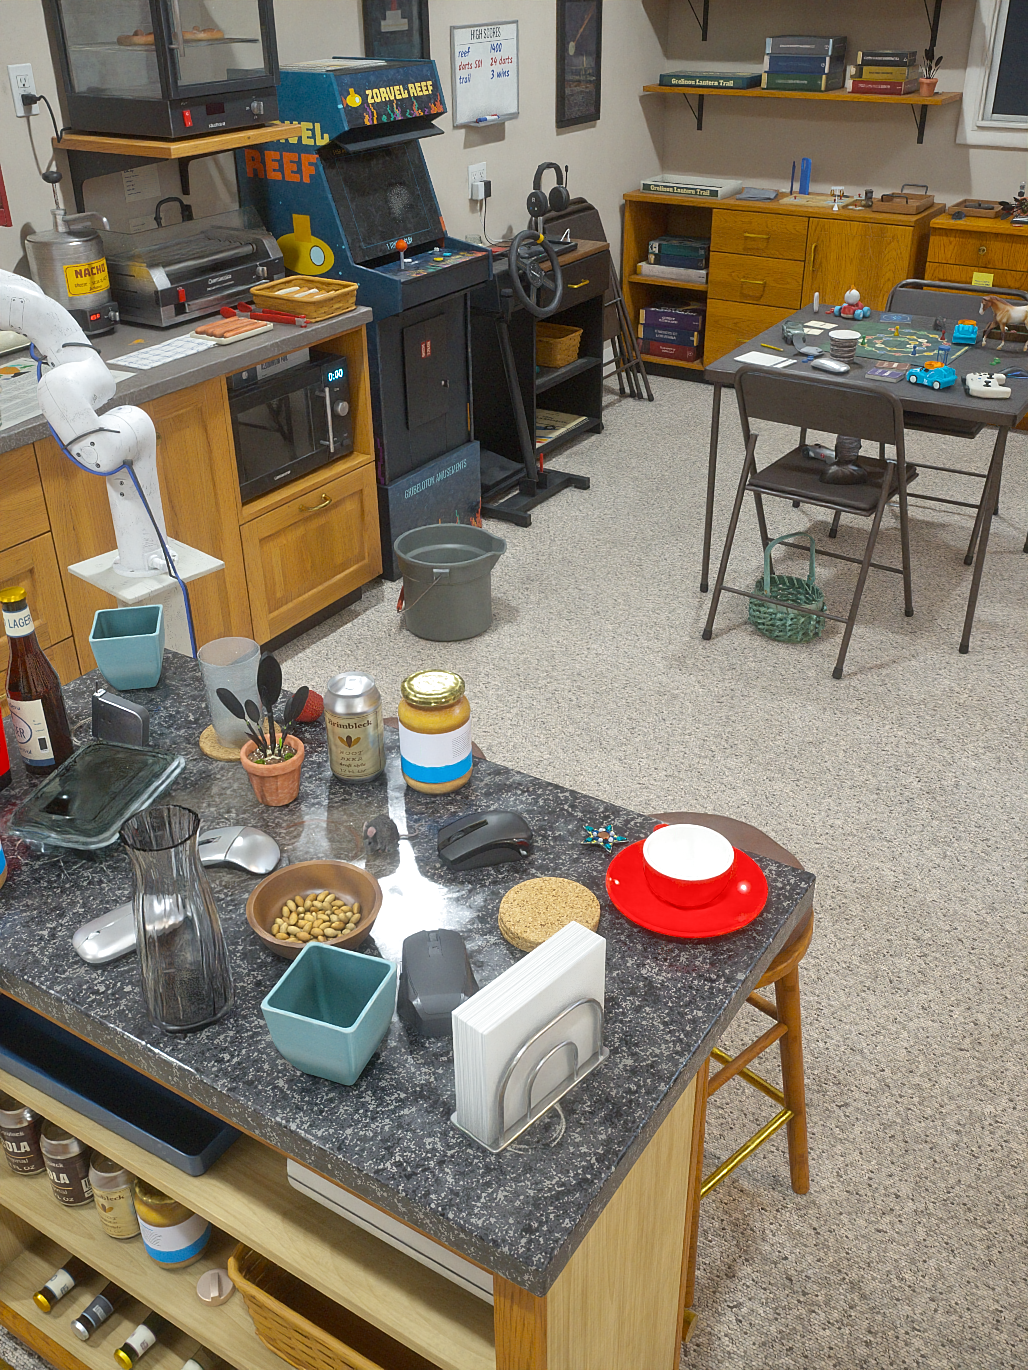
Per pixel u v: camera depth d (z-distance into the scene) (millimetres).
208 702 1669
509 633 3787
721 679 3534
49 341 2297
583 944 1067
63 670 2949
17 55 3101
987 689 3466
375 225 3754
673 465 4978
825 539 4345
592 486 4799
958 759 3174
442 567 3596
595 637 3758
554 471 4823
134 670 1669
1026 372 3512
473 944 1258
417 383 3960
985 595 3960
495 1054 1001
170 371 2995
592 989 1083
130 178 3470
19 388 2891
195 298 3463
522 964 1047
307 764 1539
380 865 1368
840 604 3920
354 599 3971
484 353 4824
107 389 2342
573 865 1363
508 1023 1000
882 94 5104
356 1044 1052
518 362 4758
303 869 1297
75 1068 1514
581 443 5212
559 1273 981
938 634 3743
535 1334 1032
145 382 2922
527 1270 959
